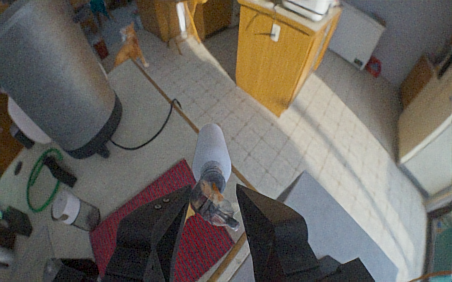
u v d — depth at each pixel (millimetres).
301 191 419
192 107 1753
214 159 160
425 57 1385
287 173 1368
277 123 1659
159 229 68
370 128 1670
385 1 1682
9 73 126
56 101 222
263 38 1293
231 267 996
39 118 212
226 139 1543
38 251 247
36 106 194
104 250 286
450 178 753
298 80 1291
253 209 94
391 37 1906
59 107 232
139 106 518
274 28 1156
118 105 408
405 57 1837
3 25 85
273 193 1275
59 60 201
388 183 1278
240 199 126
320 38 1182
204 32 2404
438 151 846
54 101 218
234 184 387
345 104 1869
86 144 322
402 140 1381
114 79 603
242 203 122
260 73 1551
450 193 723
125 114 499
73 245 281
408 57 1786
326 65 2341
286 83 1376
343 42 2348
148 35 2755
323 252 334
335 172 1367
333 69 2298
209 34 2592
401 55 1889
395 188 1241
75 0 2095
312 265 54
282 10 1079
